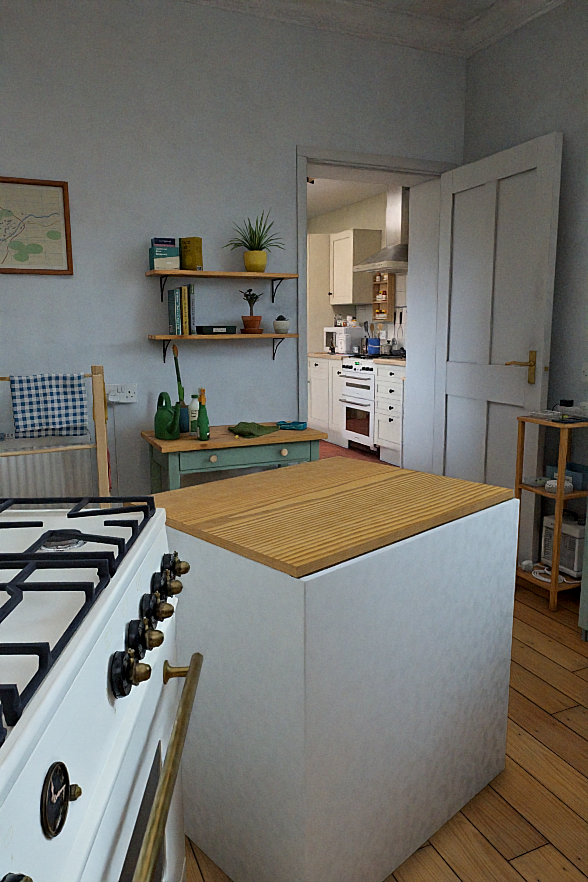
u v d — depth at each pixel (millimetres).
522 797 1664
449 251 3461
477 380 3321
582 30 2769
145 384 3006
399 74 3294
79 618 658
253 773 1305
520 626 2606
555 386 3057
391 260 5606
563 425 2599
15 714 500
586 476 2740
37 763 509
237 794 1358
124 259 2883
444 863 1461
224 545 1280
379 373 5644
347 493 1619
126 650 786
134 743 796
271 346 3235
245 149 3030
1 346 2733
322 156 3180
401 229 5788
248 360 3196
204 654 1384
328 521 1390
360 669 1262
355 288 6500
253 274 2968
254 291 3154
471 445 3428
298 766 1196
